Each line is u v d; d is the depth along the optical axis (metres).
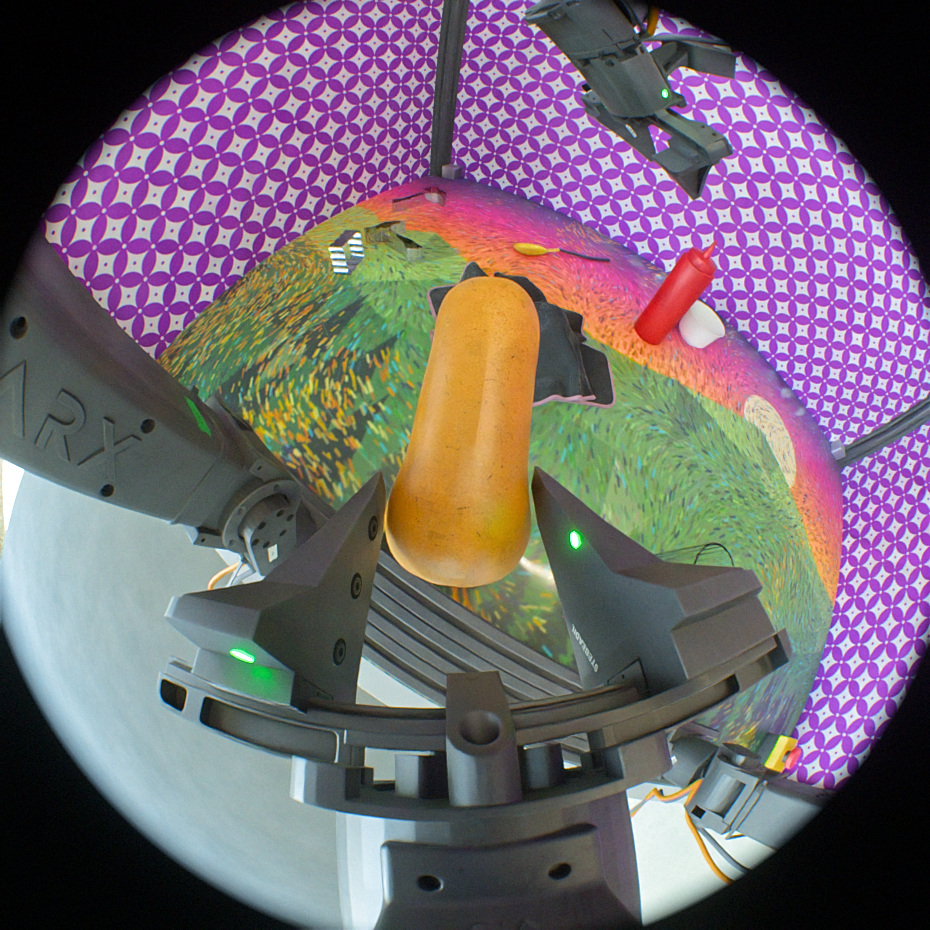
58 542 0.720
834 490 0.406
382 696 0.245
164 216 0.195
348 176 0.430
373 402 0.344
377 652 0.233
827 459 0.434
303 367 0.352
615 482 0.341
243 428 0.159
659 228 0.459
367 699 0.871
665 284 0.340
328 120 0.281
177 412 0.079
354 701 0.076
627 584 0.061
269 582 0.062
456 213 0.511
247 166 0.250
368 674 0.251
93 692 0.478
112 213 0.111
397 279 0.419
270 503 0.149
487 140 0.470
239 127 0.177
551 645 0.275
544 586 0.296
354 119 0.315
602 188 0.457
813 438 0.444
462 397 0.109
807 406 0.472
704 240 0.411
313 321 0.379
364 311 0.391
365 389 0.349
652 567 0.065
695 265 0.279
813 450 0.430
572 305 0.436
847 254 0.167
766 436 0.409
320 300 0.393
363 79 0.236
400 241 0.421
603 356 0.389
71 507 0.827
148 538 0.919
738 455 0.382
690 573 0.053
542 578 0.298
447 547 0.098
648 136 0.146
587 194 0.489
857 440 0.372
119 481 0.061
